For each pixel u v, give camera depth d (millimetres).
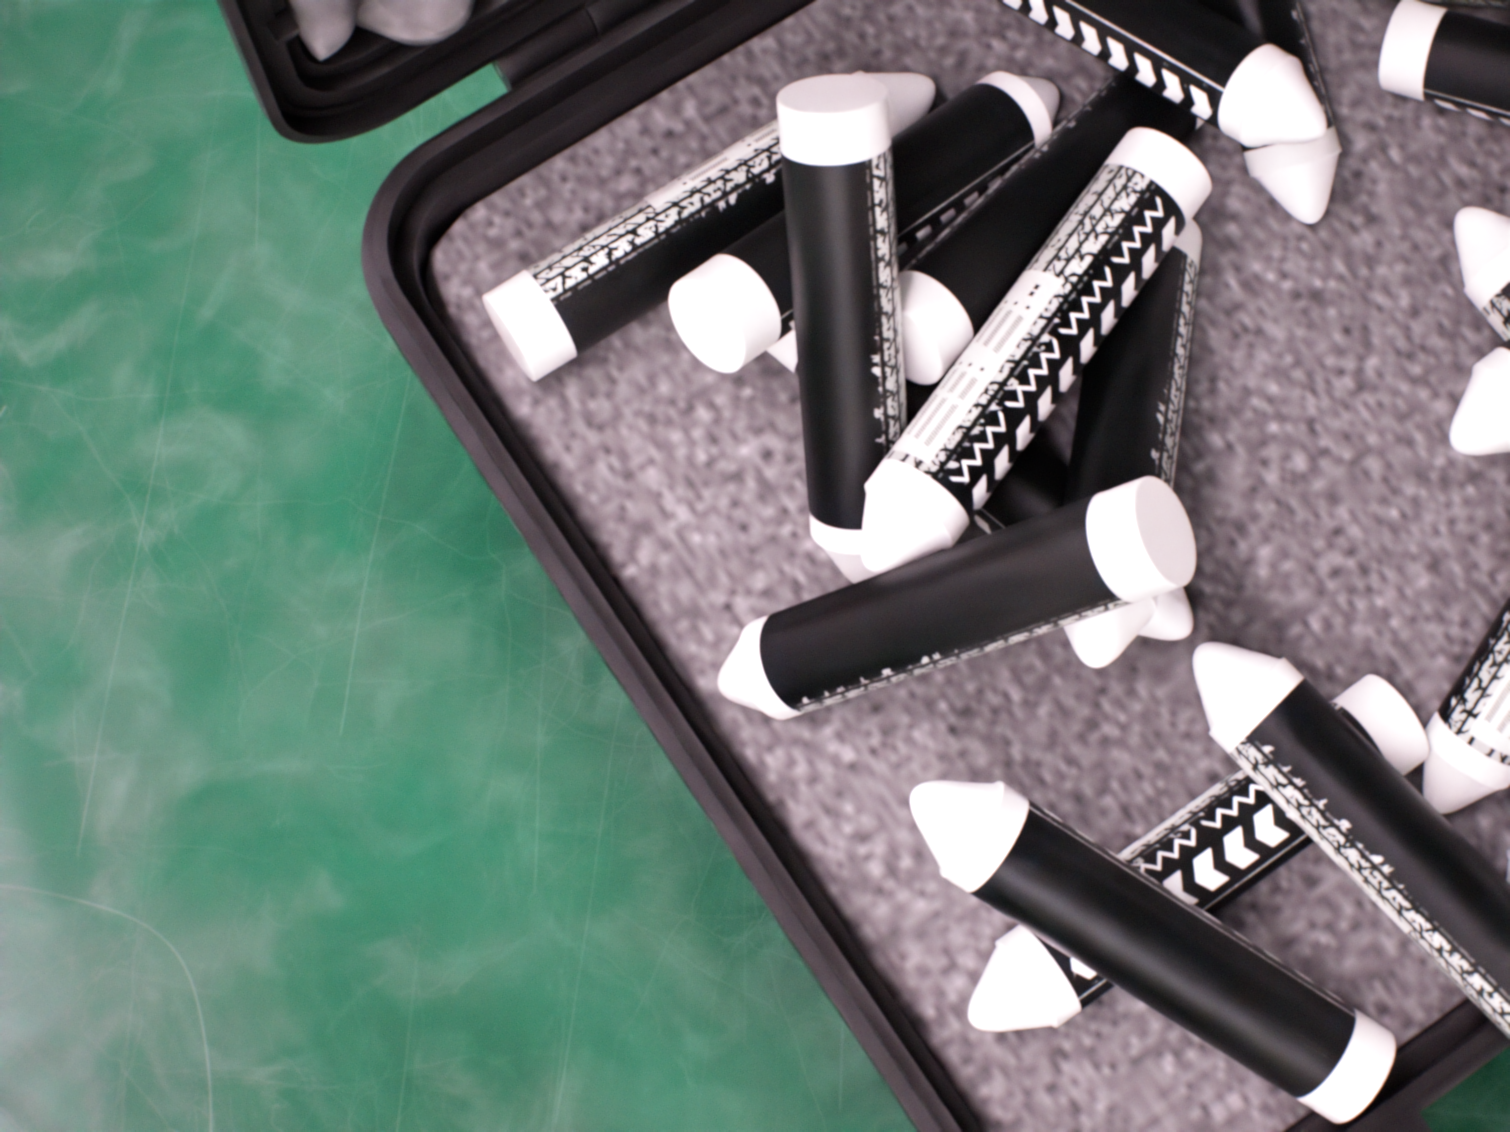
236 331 720
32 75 740
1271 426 580
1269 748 519
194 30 744
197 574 702
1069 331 538
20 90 739
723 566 571
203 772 688
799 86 516
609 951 677
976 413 531
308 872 682
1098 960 511
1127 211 544
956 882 510
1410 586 571
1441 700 564
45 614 699
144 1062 669
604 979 676
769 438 578
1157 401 543
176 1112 665
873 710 563
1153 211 545
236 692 694
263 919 679
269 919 679
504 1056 670
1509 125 599
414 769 689
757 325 534
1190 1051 544
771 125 578
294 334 720
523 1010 673
